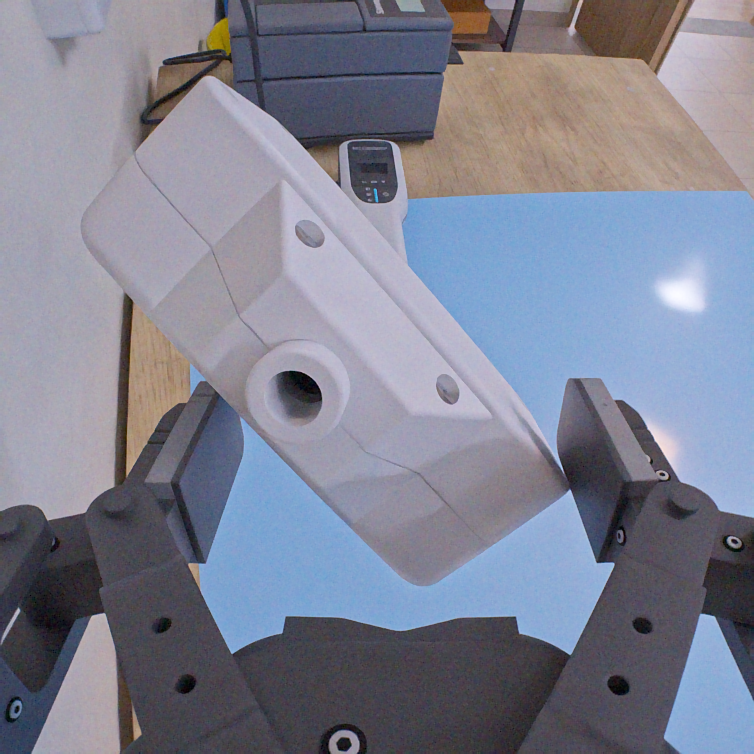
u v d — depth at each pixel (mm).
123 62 567
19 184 304
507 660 63
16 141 302
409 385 95
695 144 706
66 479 333
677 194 640
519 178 623
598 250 574
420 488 113
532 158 646
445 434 104
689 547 75
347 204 138
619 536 93
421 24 501
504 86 727
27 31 322
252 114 106
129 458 419
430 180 607
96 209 102
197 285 100
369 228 141
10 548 77
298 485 420
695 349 518
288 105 556
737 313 549
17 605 73
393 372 94
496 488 112
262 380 86
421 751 54
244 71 510
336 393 85
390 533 117
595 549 102
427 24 502
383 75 549
